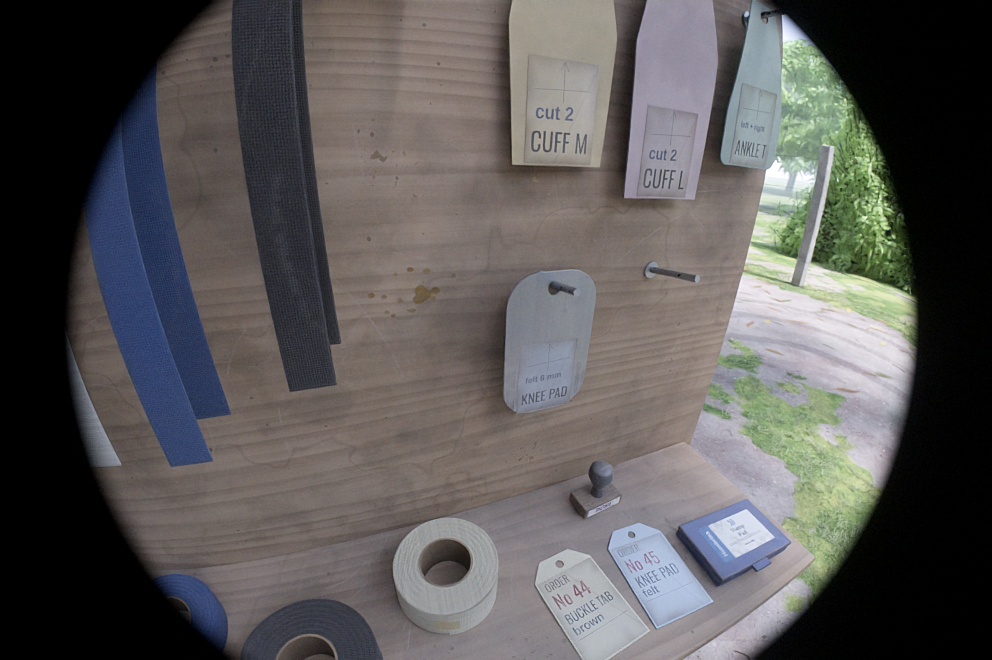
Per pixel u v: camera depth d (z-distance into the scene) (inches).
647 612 12.48
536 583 13.69
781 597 32.34
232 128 8.48
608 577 13.93
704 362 19.01
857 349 84.86
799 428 57.83
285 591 12.86
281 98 5.63
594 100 10.90
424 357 13.03
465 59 9.75
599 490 16.70
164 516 11.78
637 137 11.74
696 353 18.45
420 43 9.21
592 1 9.66
